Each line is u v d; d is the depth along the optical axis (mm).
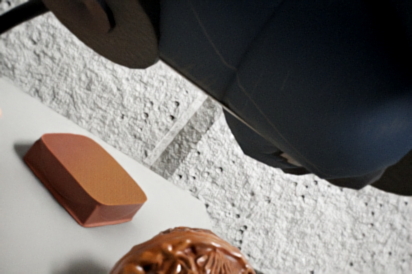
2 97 283
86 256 234
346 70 63
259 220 400
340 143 64
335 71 63
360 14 64
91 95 356
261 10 64
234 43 65
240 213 396
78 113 359
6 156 250
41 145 253
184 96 363
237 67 66
